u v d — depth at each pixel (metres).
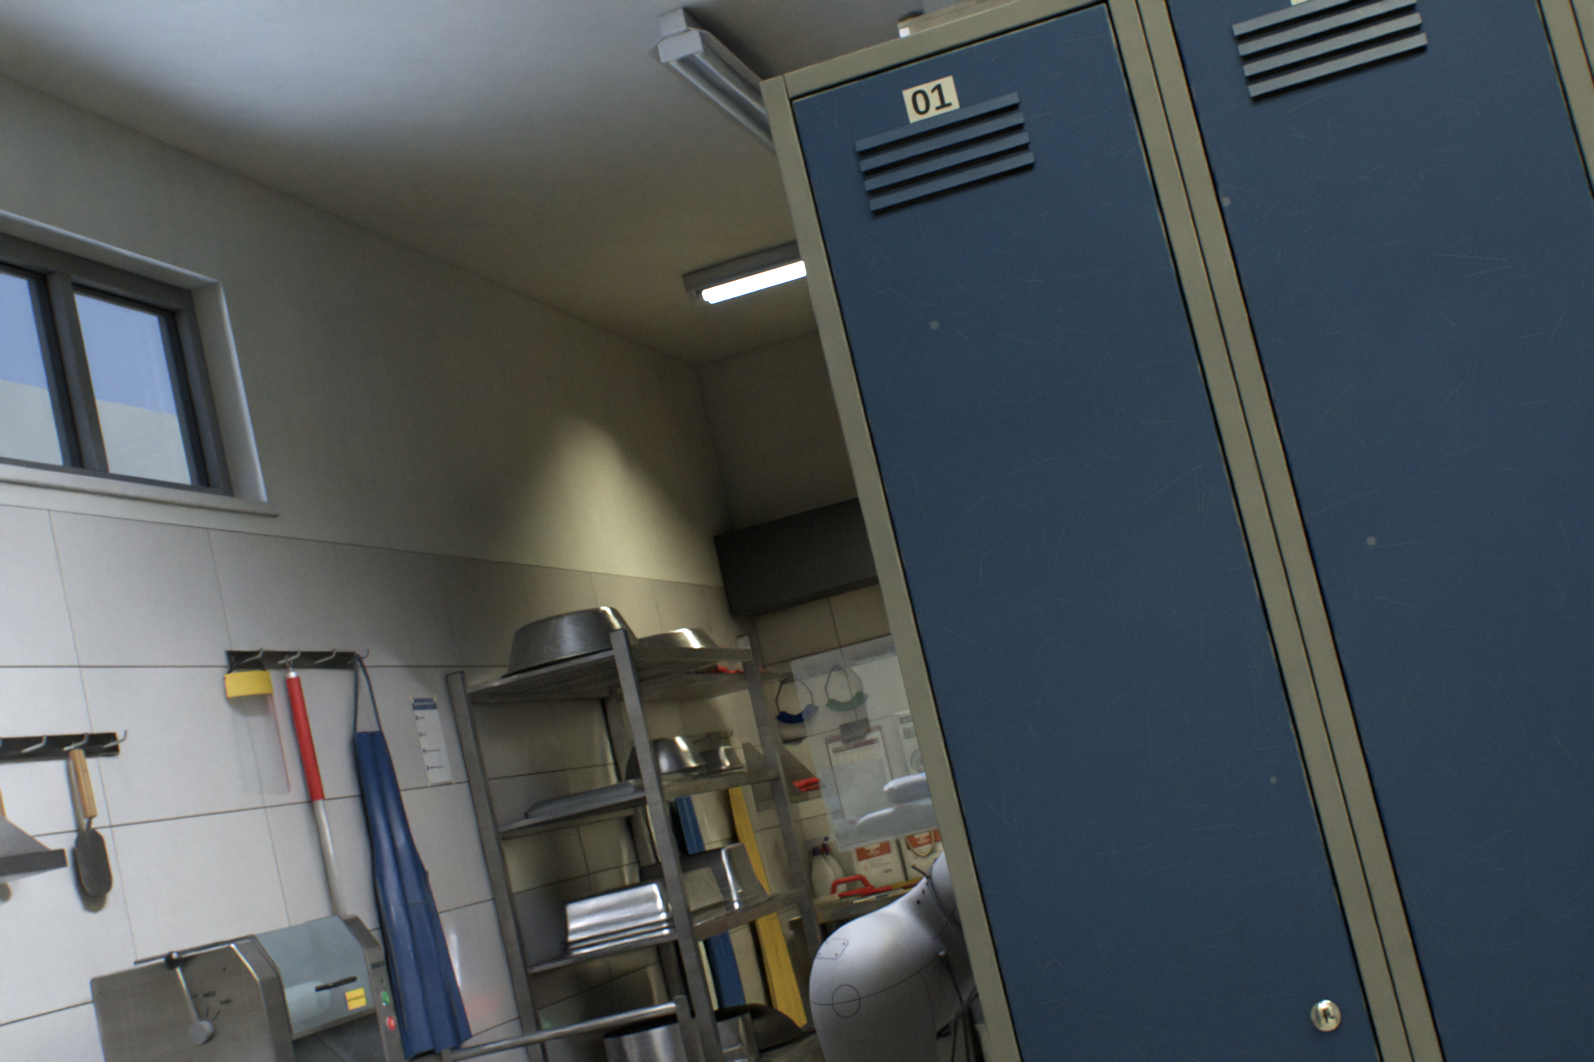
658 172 6.352
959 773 1.766
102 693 4.372
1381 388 1.706
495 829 5.902
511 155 5.893
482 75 5.261
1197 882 1.718
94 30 4.494
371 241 6.222
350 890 5.140
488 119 5.573
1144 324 1.752
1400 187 1.711
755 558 8.666
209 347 5.293
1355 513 1.705
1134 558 1.743
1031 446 1.767
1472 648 1.679
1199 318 1.742
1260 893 1.706
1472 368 1.691
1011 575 1.765
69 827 4.154
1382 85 1.718
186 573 4.798
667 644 6.579
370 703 5.485
